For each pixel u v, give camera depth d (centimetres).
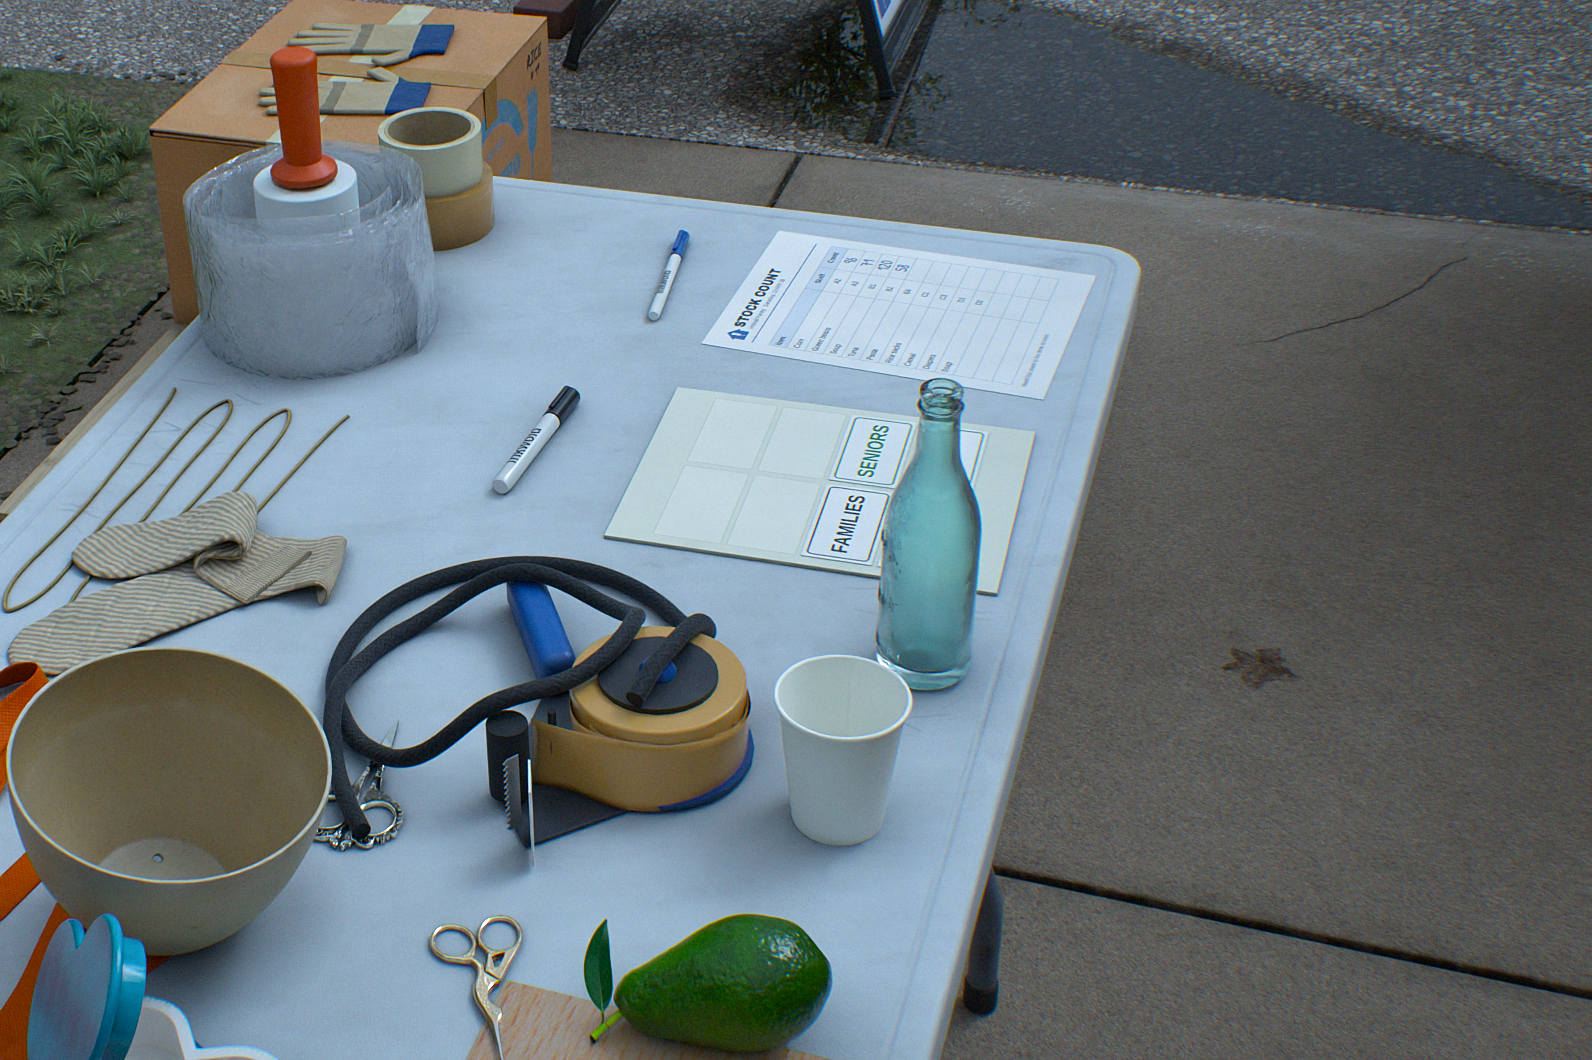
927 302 190.7
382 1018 125.7
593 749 137.8
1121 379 320.0
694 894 132.5
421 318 193.9
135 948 111.6
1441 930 226.8
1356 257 346.0
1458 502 289.4
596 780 138.7
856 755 130.5
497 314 193.7
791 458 171.1
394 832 138.1
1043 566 157.9
